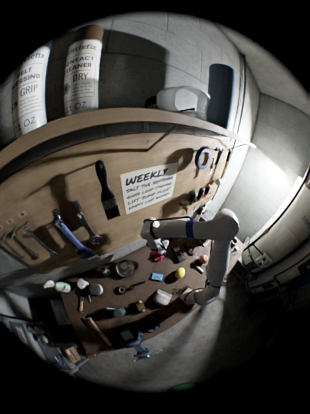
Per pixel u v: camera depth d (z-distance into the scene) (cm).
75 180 27.7
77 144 22.1
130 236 64.3
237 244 88.9
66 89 7.1
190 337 61.3
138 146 32.8
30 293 38.5
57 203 27.5
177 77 21.0
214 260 32.7
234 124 55.0
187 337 62.2
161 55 12.4
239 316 66.7
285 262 50.2
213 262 32.7
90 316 39.9
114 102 20.9
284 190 71.6
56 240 34.3
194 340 55.7
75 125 7.4
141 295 59.3
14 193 14.7
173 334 69.1
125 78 16.6
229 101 19.6
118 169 34.3
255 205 123.2
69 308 39.2
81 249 39.8
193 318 86.2
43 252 32.1
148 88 21.7
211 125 17.0
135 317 45.8
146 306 53.0
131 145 31.3
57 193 25.9
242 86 30.0
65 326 45.8
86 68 5.6
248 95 38.6
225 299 99.6
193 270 74.0
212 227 28.8
